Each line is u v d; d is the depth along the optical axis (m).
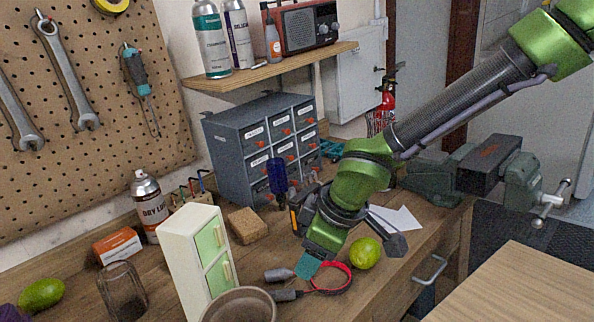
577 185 2.160
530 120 2.159
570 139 2.068
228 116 0.921
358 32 1.231
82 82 0.736
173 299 0.691
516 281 0.678
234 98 1.029
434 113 0.353
